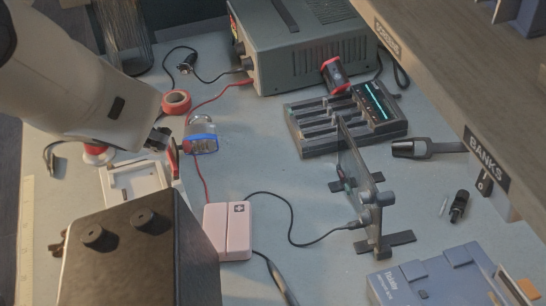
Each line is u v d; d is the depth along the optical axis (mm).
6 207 2079
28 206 948
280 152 1000
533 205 323
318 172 960
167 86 1160
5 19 463
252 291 804
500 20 430
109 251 686
